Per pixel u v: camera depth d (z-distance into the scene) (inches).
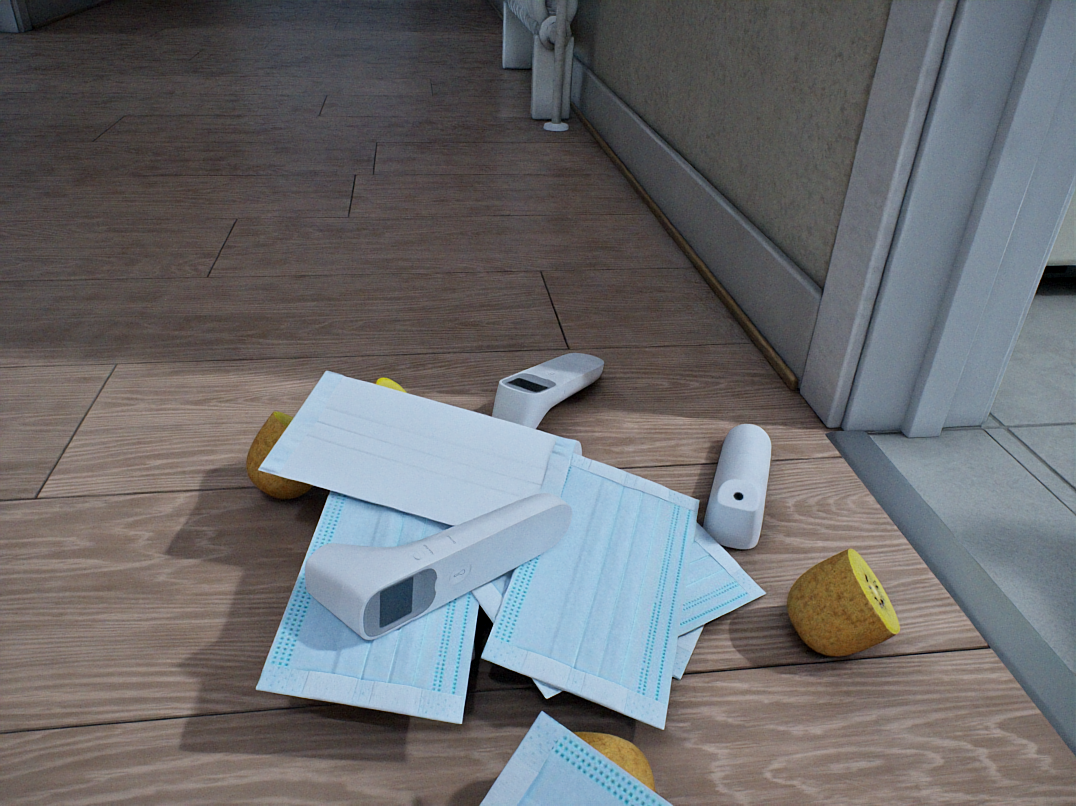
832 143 26.41
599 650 16.92
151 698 16.88
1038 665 18.33
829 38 26.33
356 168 49.69
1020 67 20.72
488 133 58.16
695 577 19.76
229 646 18.11
